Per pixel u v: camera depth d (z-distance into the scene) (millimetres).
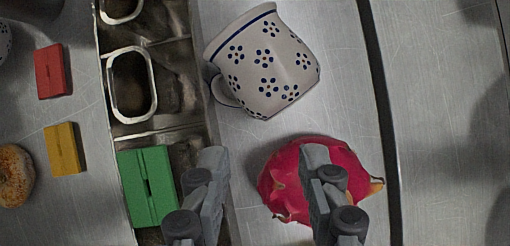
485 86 327
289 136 329
